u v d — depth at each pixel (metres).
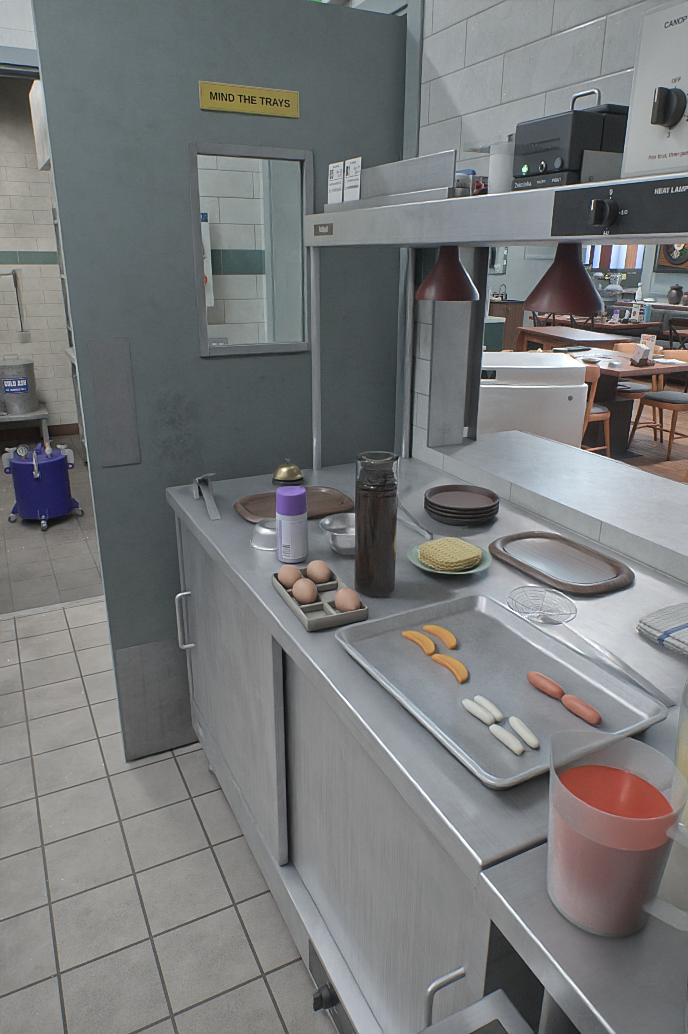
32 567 3.561
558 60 1.432
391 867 1.058
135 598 2.033
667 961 0.620
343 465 2.081
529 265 11.375
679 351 5.687
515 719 0.912
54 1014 1.467
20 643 2.865
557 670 1.048
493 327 7.112
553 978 0.621
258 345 1.961
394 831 1.029
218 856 1.855
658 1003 0.585
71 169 1.637
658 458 5.559
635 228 0.924
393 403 2.216
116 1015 1.466
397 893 1.052
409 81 1.878
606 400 5.509
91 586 3.361
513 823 0.770
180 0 1.630
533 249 11.314
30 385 5.570
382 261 2.052
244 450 2.042
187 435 1.953
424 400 2.063
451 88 1.745
